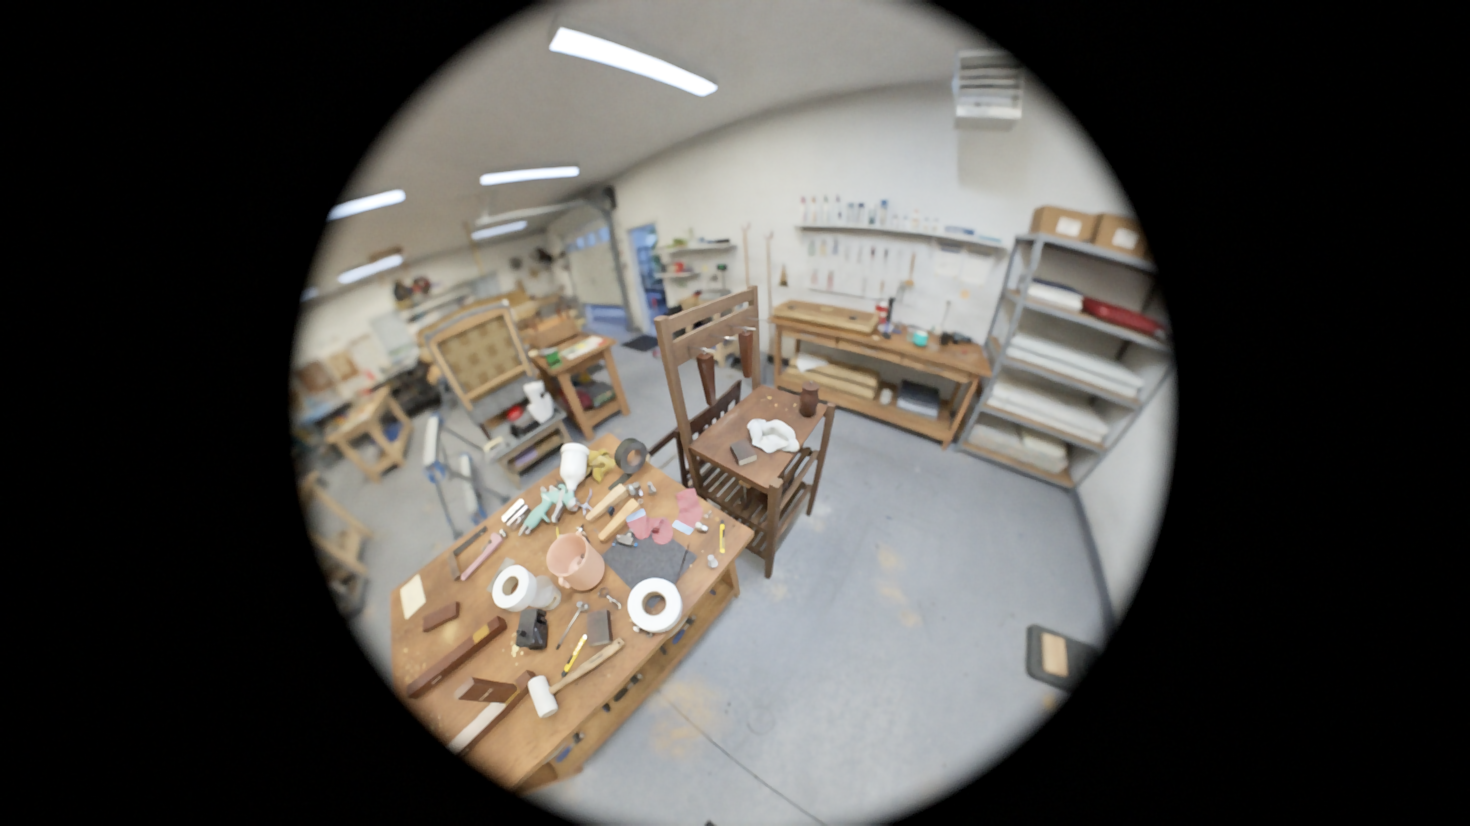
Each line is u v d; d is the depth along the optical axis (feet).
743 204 8.589
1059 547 3.486
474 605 1.964
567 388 7.114
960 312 6.169
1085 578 2.757
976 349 5.828
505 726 1.109
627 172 10.683
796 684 2.946
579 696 1.457
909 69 3.196
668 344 2.744
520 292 13.655
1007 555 3.808
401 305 12.129
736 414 4.015
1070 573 2.977
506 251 18.147
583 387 9.661
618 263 14.834
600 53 2.560
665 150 8.888
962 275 5.649
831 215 7.098
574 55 2.598
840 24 2.355
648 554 2.704
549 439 7.309
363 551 3.952
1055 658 1.931
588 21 1.953
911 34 2.226
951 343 6.172
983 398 5.328
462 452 7.978
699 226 10.242
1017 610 2.913
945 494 5.440
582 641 1.858
